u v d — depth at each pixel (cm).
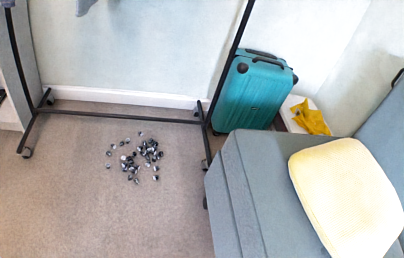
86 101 121.6
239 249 58.4
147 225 83.6
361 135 82.1
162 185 98.3
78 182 87.5
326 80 132.7
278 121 130.4
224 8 94.4
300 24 102.9
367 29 96.6
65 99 118.3
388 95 69.0
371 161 58.3
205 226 89.5
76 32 91.6
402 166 60.6
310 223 53.0
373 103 96.2
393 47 81.3
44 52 95.0
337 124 122.4
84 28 91.1
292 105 126.7
